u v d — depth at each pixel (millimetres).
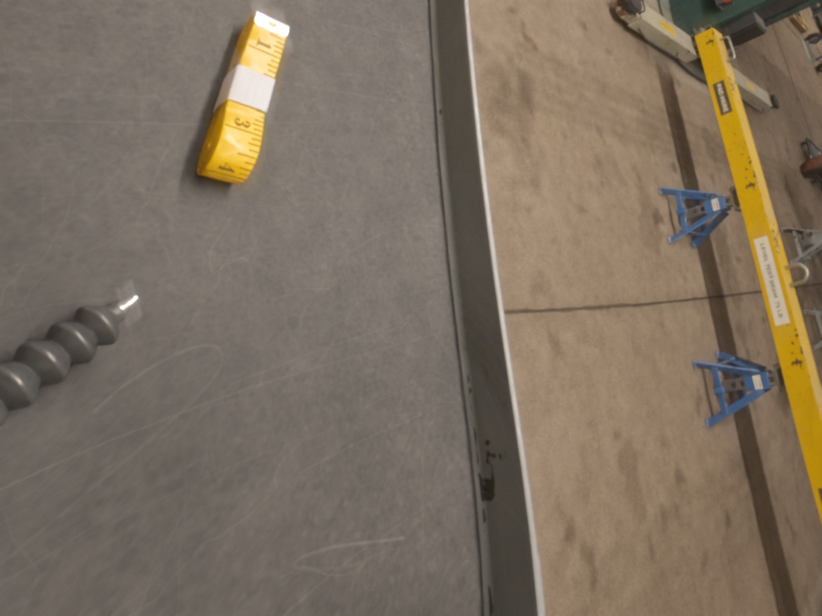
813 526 2194
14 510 169
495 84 1776
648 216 2203
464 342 327
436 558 254
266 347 236
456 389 308
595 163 2057
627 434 1540
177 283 218
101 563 177
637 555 1357
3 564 166
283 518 214
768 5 3123
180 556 189
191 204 235
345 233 297
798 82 5998
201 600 190
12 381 164
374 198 323
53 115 207
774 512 1992
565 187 1845
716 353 2160
